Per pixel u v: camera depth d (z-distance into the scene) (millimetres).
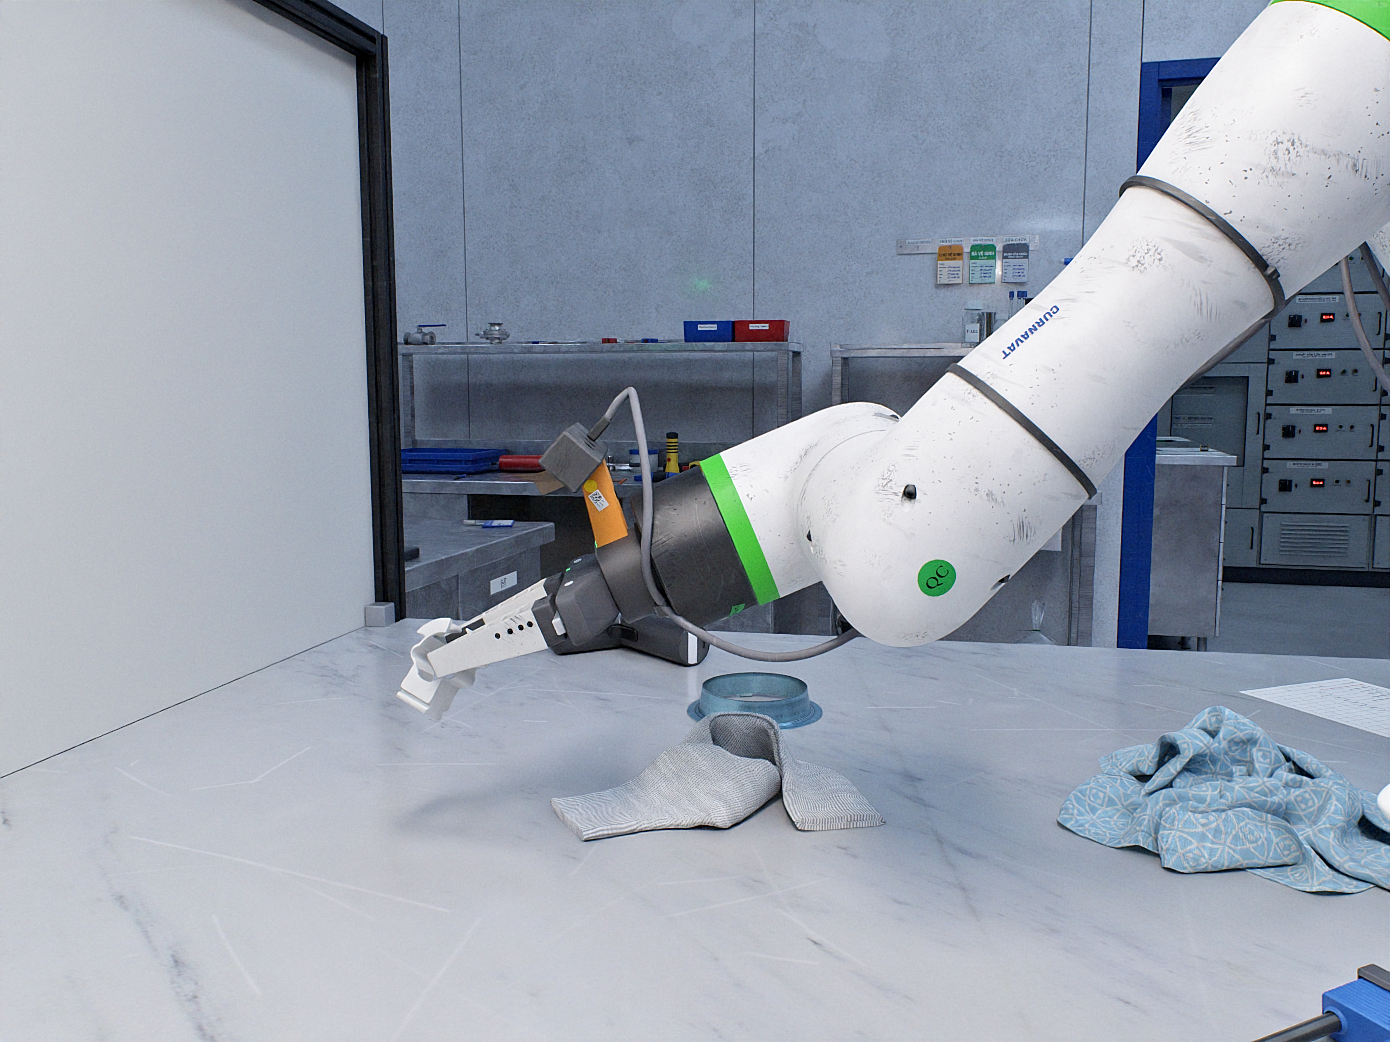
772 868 763
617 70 4000
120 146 1057
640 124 4002
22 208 948
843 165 3851
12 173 937
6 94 929
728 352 3916
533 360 4196
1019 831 825
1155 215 603
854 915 696
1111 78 3622
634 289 4074
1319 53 570
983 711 1123
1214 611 4897
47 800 889
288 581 1342
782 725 1074
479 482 3650
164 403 1124
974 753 997
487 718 1103
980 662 1318
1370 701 1152
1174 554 4910
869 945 659
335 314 1430
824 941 663
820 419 766
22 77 944
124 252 1065
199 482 1179
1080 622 3378
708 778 852
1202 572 4891
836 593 642
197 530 1177
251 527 1268
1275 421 6933
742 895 723
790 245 3924
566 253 4120
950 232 3792
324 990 611
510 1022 580
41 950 655
